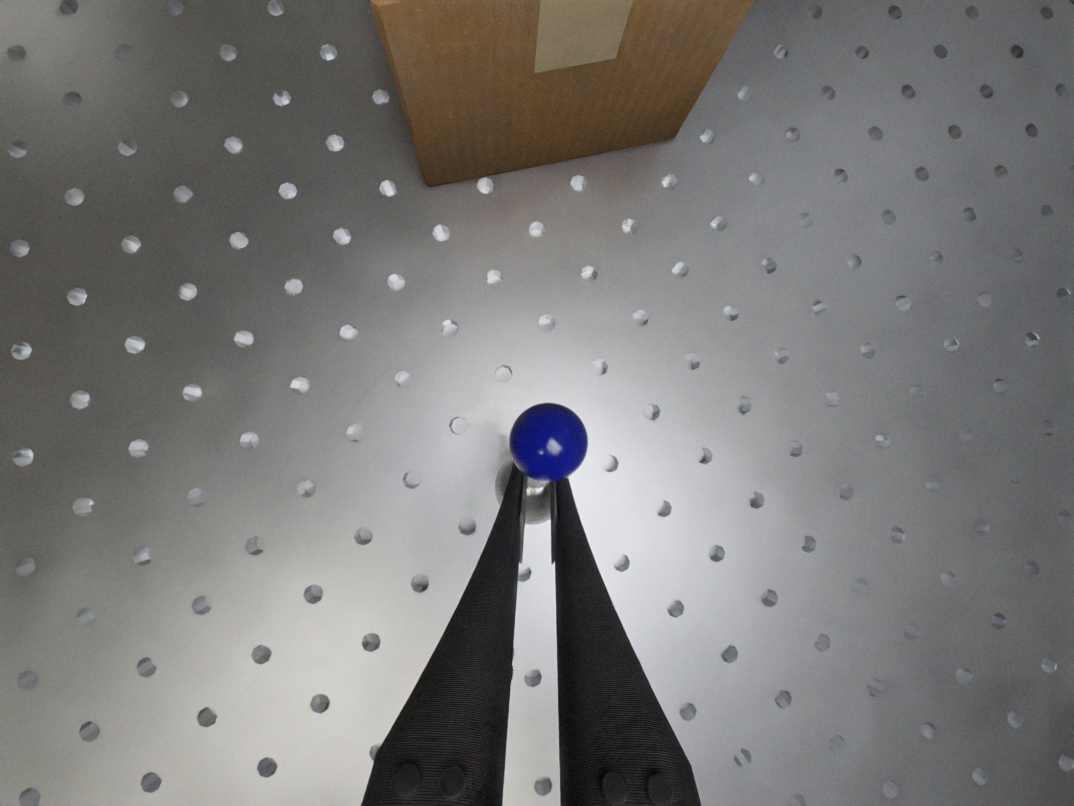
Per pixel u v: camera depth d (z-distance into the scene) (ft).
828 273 1.134
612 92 0.901
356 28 1.086
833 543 1.078
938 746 1.059
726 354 1.095
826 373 1.112
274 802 0.937
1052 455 1.143
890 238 1.155
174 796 0.923
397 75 0.732
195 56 1.049
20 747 0.908
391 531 0.999
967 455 1.124
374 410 1.017
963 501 1.113
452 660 0.295
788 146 1.153
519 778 0.979
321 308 1.026
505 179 1.086
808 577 1.066
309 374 1.012
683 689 1.022
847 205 1.153
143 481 0.966
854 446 1.102
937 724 1.063
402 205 1.060
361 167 1.060
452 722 0.260
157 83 1.037
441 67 0.738
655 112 1.000
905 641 1.073
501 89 0.818
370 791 0.234
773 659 1.044
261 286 1.019
